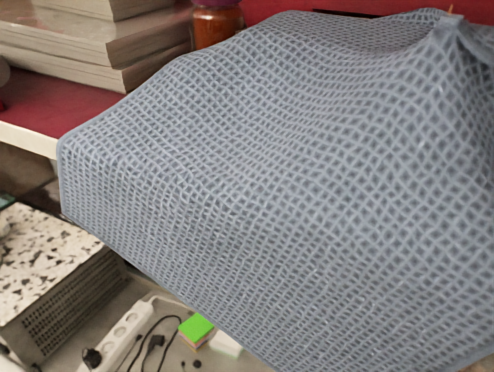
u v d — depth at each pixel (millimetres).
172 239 407
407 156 275
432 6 526
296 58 374
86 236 1303
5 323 1051
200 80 403
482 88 276
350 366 384
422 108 269
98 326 1304
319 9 555
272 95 377
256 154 350
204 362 1201
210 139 383
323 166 302
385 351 347
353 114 296
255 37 398
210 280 417
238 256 370
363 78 307
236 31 507
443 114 264
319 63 359
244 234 348
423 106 269
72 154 410
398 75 280
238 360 1204
